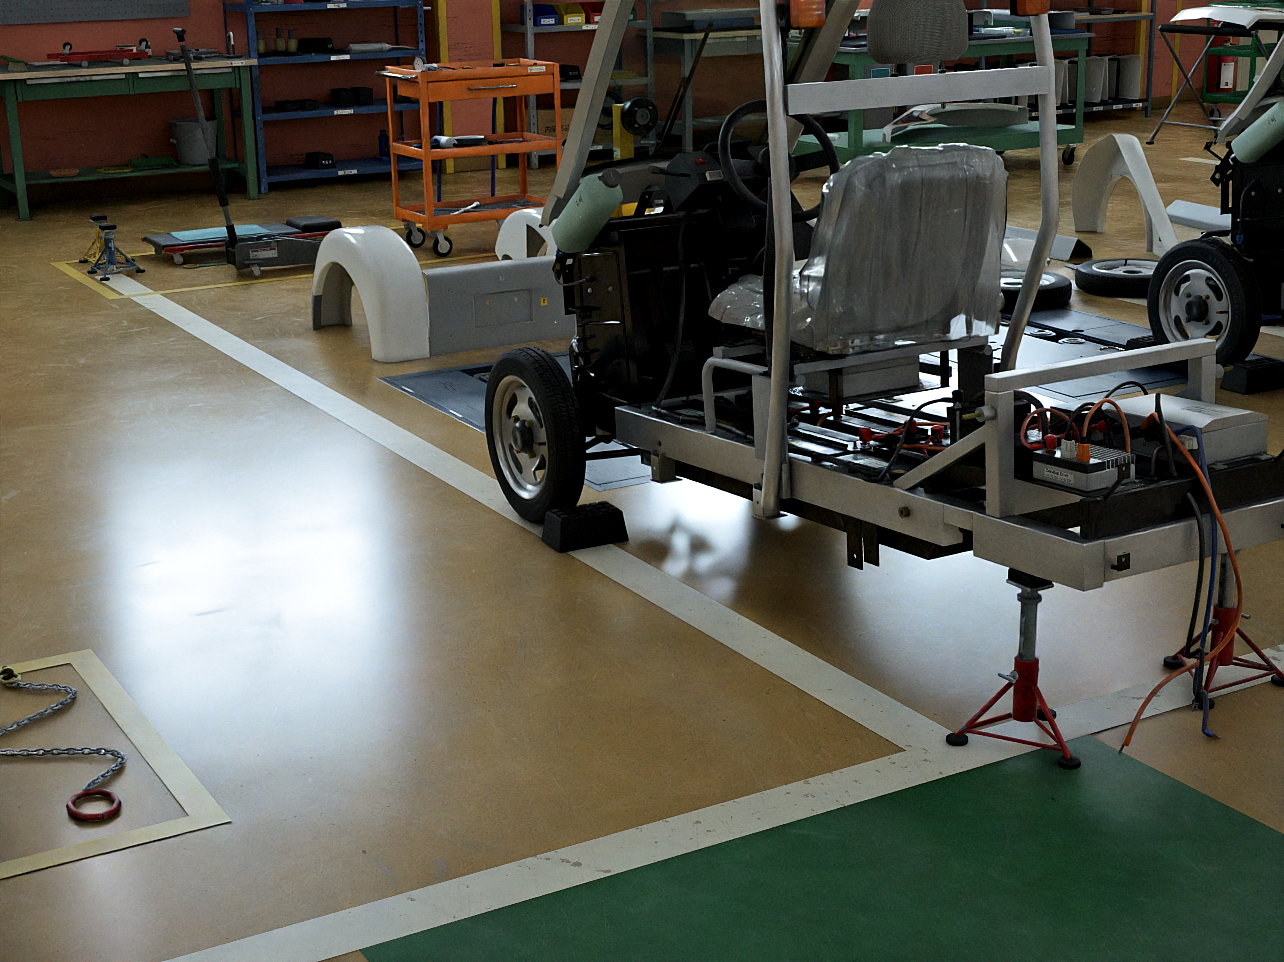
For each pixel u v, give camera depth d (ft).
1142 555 11.560
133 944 10.026
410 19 39.263
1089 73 46.496
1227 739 12.201
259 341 24.207
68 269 29.437
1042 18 13.928
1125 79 47.162
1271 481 12.098
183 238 29.962
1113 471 11.600
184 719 12.830
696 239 16.113
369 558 15.963
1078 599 14.697
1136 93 46.915
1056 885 10.427
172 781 11.895
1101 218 30.732
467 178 38.668
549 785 11.752
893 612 14.505
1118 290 25.718
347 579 15.469
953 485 12.759
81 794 11.676
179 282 28.241
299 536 16.566
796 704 12.870
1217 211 30.946
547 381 16.081
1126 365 12.289
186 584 15.429
